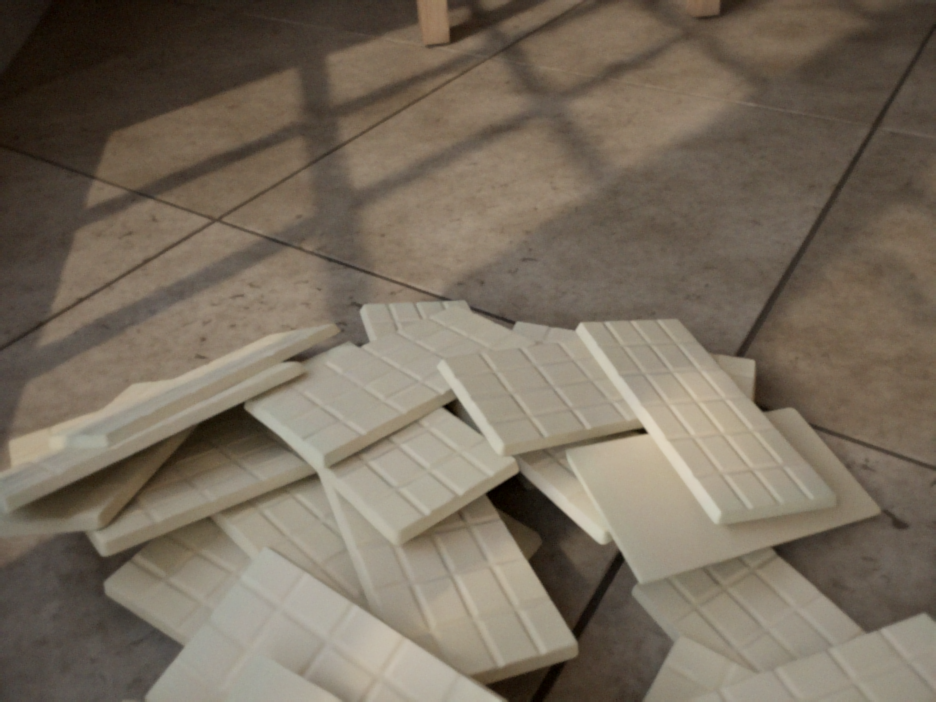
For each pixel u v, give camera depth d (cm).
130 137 86.0
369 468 39.6
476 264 63.8
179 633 35.7
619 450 41.0
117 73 101.7
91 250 68.0
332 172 77.5
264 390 43.2
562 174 75.2
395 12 117.1
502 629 33.3
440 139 82.4
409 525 36.1
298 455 43.2
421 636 32.6
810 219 67.1
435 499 37.4
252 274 64.0
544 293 60.3
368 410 42.1
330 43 107.4
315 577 33.4
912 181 71.4
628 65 96.6
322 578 36.1
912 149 76.3
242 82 97.4
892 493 44.2
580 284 61.1
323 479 40.7
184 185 76.7
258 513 39.8
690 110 85.5
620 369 45.7
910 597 39.1
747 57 97.0
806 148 77.4
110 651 38.6
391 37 108.4
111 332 58.7
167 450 43.0
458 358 44.4
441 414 42.9
